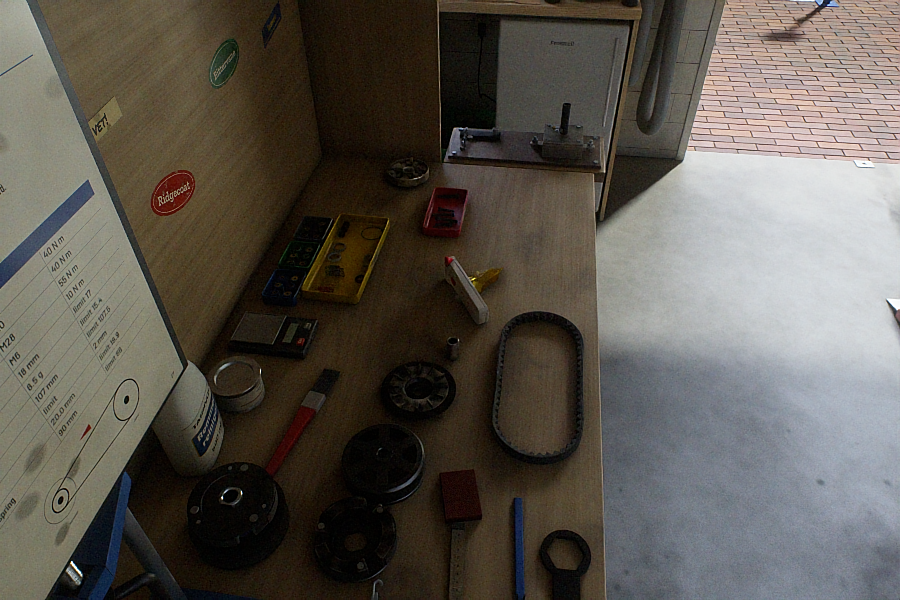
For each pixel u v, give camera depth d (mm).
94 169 410
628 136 3205
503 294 1165
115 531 550
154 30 835
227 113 1049
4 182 342
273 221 1277
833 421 2057
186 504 862
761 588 1670
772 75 3979
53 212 378
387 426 914
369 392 1000
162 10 848
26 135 353
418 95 1405
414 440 896
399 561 802
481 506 856
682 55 2910
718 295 2500
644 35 2614
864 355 2264
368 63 1373
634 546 1756
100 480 445
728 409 2095
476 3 2315
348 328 1104
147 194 853
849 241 2744
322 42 1357
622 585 1679
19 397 365
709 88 3852
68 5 683
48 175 372
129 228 452
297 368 1038
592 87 2476
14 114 344
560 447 923
